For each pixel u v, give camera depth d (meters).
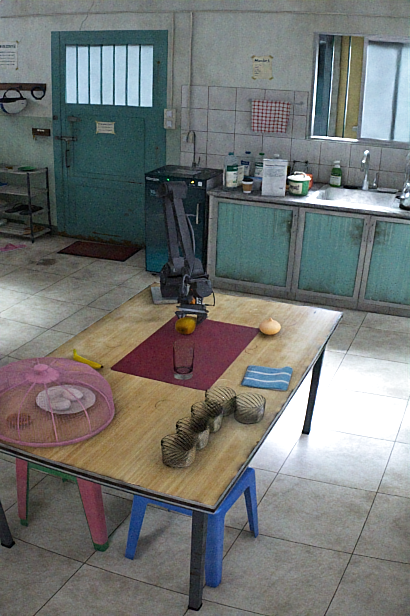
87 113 4.963
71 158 5.169
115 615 1.648
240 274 4.277
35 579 1.791
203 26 4.352
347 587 1.773
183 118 4.656
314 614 1.654
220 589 1.783
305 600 1.721
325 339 2.280
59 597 1.714
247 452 1.610
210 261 4.348
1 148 5.408
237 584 1.807
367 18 3.911
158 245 4.472
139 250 5.153
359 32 3.966
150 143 4.847
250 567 1.891
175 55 4.510
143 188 5.010
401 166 4.173
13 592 1.717
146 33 4.527
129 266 4.801
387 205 4.178
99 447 1.618
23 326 3.749
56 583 1.780
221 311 2.516
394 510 2.172
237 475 1.516
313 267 4.056
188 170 4.442
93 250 5.114
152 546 1.995
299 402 2.986
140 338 2.273
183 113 4.642
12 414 1.728
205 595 1.753
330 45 6.629
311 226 3.964
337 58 6.672
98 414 1.675
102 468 1.527
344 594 1.740
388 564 1.874
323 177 4.412
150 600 1.724
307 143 4.370
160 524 2.117
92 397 1.844
